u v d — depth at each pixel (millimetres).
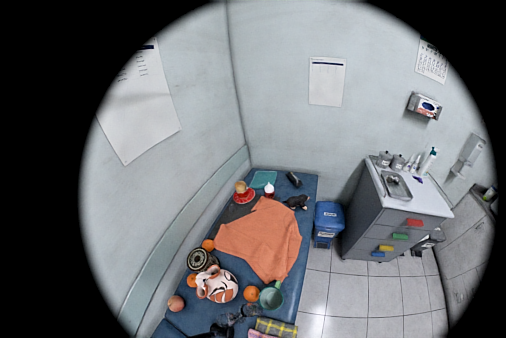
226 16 336
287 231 676
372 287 971
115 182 223
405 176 691
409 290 862
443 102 399
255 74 632
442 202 514
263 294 421
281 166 1129
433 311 626
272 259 584
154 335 246
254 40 468
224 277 414
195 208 610
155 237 392
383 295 896
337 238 1386
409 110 543
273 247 634
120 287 206
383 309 804
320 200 1311
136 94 206
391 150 770
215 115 627
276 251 618
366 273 1078
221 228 693
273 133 925
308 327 794
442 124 489
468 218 641
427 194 567
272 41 468
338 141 853
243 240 652
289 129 878
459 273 593
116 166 219
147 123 288
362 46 392
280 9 314
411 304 760
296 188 943
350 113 695
